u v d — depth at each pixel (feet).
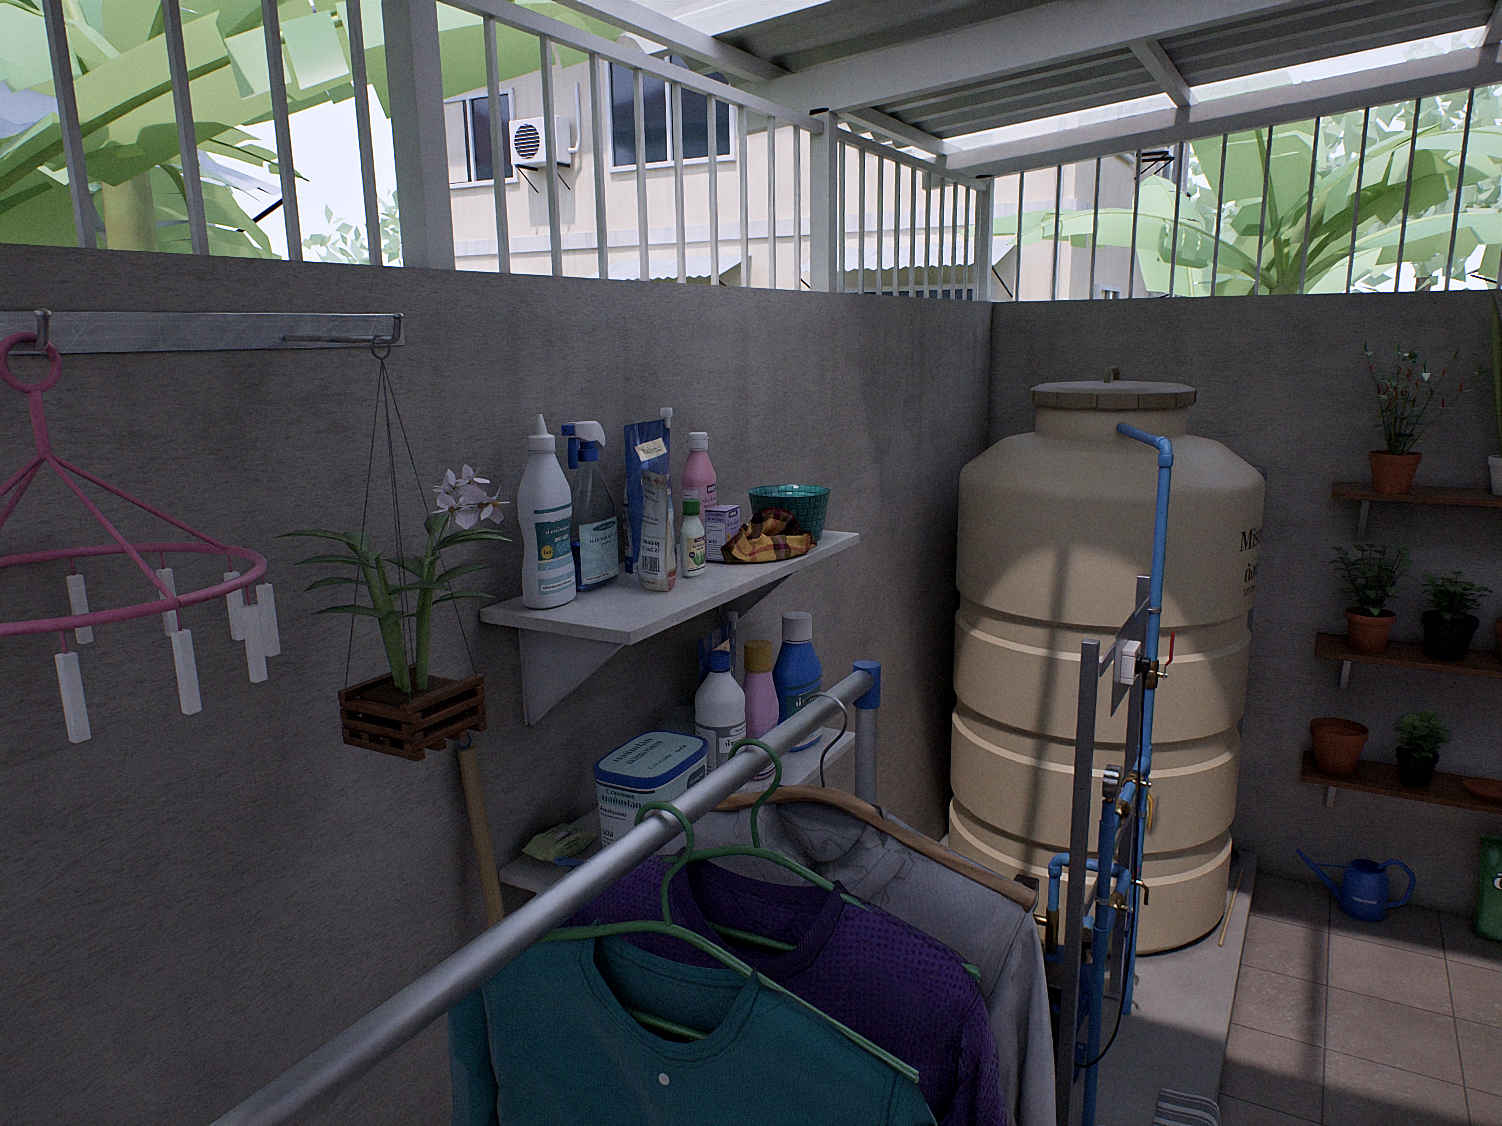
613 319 5.792
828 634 8.746
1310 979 9.808
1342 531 10.656
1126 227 14.883
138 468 3.571
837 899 3.029
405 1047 4.930
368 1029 1.863
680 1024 2.809
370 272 4.335
